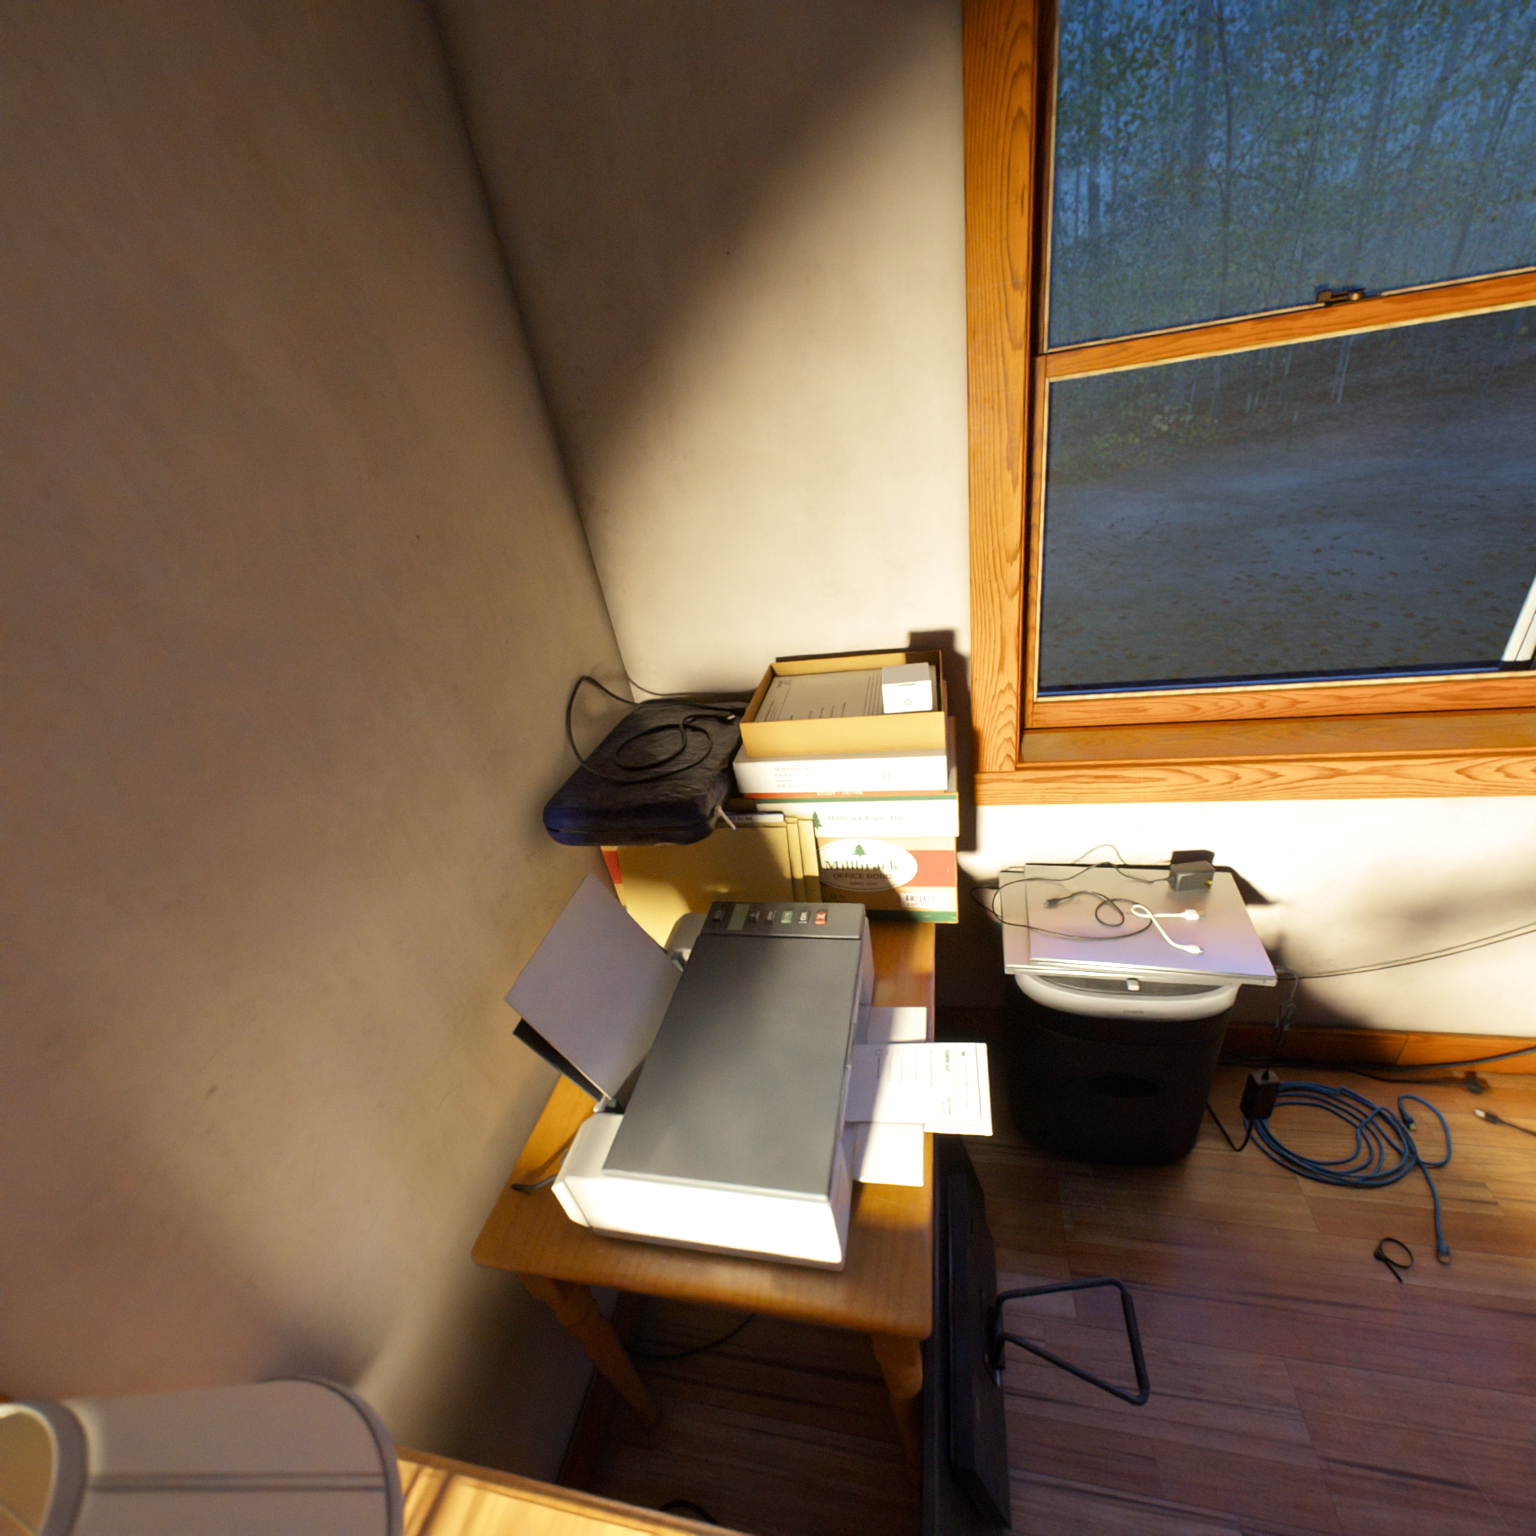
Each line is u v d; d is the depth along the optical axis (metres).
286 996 0.623
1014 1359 1.117
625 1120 0.735
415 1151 0.765
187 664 0.551
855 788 0.995
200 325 0.568
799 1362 1.157
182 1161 0.537
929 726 0.943
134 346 0.521
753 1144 0.690
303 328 0.660
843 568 1.115
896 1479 1.019
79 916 0.478
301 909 0.640
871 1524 0.983
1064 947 1.150
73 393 0.484
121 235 0.515
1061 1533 0.948
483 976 0.883
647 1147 0.704
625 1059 0.834
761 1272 0.719
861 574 1.114
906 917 1.124
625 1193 0.702
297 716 0.642
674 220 0.912
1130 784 1.201
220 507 0.580
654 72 0.837
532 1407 0.954
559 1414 1.016
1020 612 1.097
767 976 0.881
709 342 0.980
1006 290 0.870
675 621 1.222
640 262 0.945
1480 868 1.179
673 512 1.119
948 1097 0.815
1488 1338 1.052
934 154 0.828
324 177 0.688
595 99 0.862
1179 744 1.214
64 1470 0.278
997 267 0.859
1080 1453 1.013
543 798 1.023
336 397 0.694
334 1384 0.429
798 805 1.039
